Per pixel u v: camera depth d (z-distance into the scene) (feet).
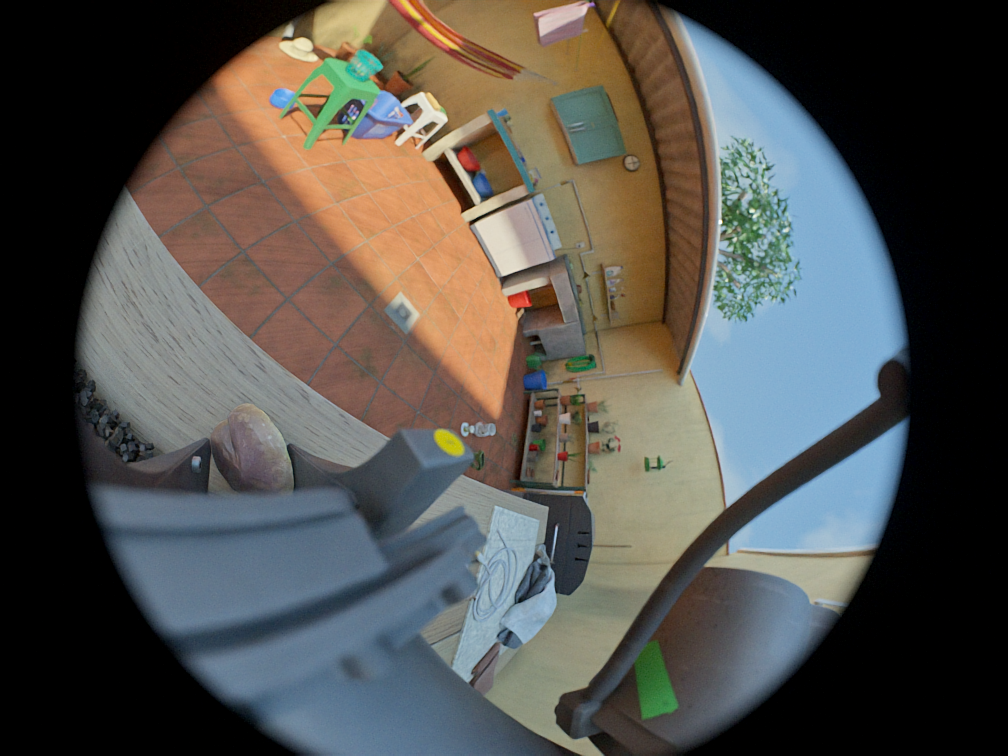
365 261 2.958
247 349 0.242
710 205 2.104
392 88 2.163
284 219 1.564
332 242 2.351
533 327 9.893
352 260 2.724
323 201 2.038
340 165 2.091
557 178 5.349
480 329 6.421
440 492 0.174
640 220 5.672
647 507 5.254
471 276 6.285
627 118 2.616
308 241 1.988
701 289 4.116
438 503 0.671
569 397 8.320
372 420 2.980
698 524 3.937
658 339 8.657
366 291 3.012
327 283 2.370
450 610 0.571
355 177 2.457
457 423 4.908
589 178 5.017
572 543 2.149
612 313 9.838
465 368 5.475
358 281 2.861
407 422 3.611
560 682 0.557
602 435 7.646
